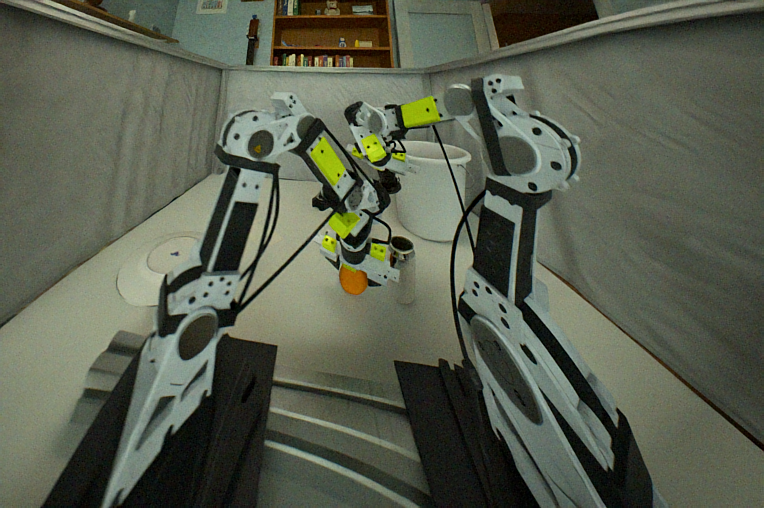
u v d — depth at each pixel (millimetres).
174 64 815
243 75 1256
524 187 182
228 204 253
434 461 192
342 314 354
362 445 199
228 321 204
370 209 383
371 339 306
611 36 343
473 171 737
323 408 214
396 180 565
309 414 210
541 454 152
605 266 344
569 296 368
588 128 378
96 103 494
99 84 504
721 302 272
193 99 945
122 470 147
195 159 950
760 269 251
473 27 1525
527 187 180
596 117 364
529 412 153
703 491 242
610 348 310
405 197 648
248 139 269
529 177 180
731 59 250
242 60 1784
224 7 1929
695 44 266
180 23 1964
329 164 339
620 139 326
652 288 309
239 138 270
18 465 217
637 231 313
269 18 1863
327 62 1443
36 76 364
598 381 157
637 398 276
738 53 248
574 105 409
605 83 350
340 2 1811
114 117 547
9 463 219
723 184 258
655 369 304
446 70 966
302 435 204
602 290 348
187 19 1966
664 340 309
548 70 478
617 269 333
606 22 333
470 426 204
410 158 638
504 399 166
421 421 207
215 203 282
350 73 1203
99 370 238
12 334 296
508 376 162
